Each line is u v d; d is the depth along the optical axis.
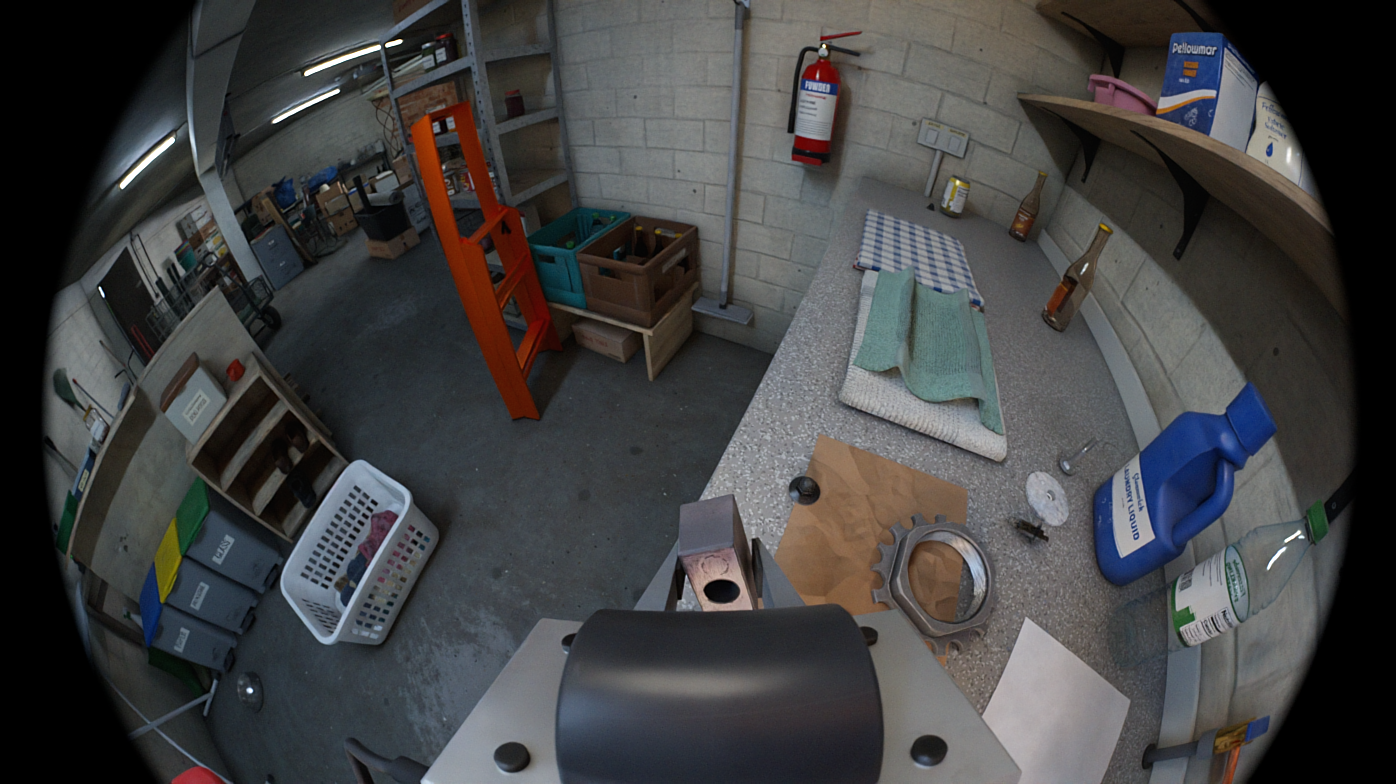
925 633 0.235
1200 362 0.237
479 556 1.130
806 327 0.475
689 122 1.101
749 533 0.304
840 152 0.987
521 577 1.098
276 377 1.031
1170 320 0.308
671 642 0.053
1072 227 0.652
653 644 0.053
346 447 1.378
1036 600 0.247
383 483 1.065
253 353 0.883
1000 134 0.695
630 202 1.458
